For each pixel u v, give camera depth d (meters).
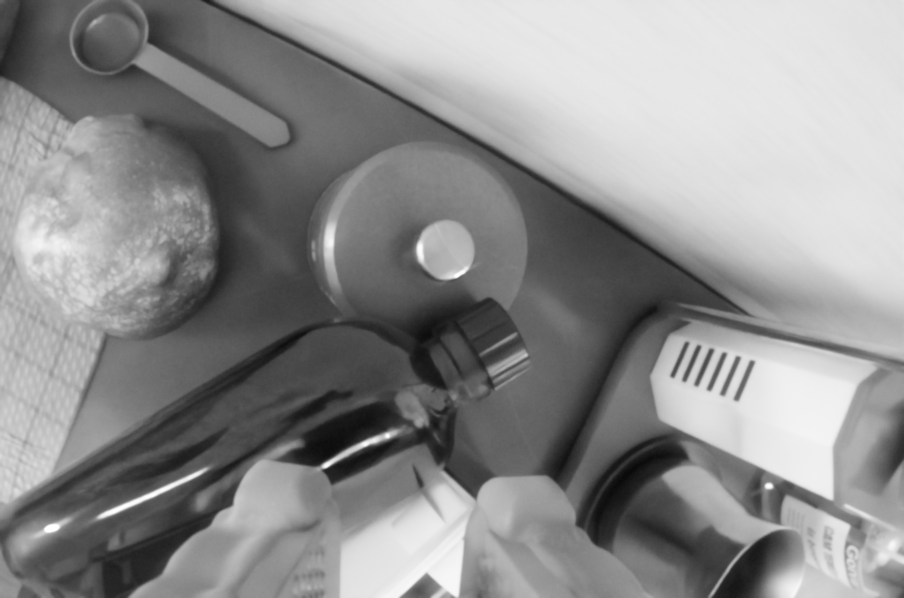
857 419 0.222
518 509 0.105
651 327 0.363
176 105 0.287
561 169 0.327
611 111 0.227
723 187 0.240
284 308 0.315
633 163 0.267
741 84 0.161
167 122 0.287
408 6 0.217
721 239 0.303
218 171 0.298
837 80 0.132
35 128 0.264
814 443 0.240
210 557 0.089
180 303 0.258
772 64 0.143
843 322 0.316
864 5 0.101
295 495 0.102
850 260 0.232
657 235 0.356
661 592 0.317
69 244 0.221
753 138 0.188
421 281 0.251
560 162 0.317
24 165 0.265
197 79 0.276
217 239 0.270
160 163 0.243
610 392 0.361
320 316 0.321
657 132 0.224
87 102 0.272
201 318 0.303
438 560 0.238
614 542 0.348
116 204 0.227
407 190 0.245
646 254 0.374
